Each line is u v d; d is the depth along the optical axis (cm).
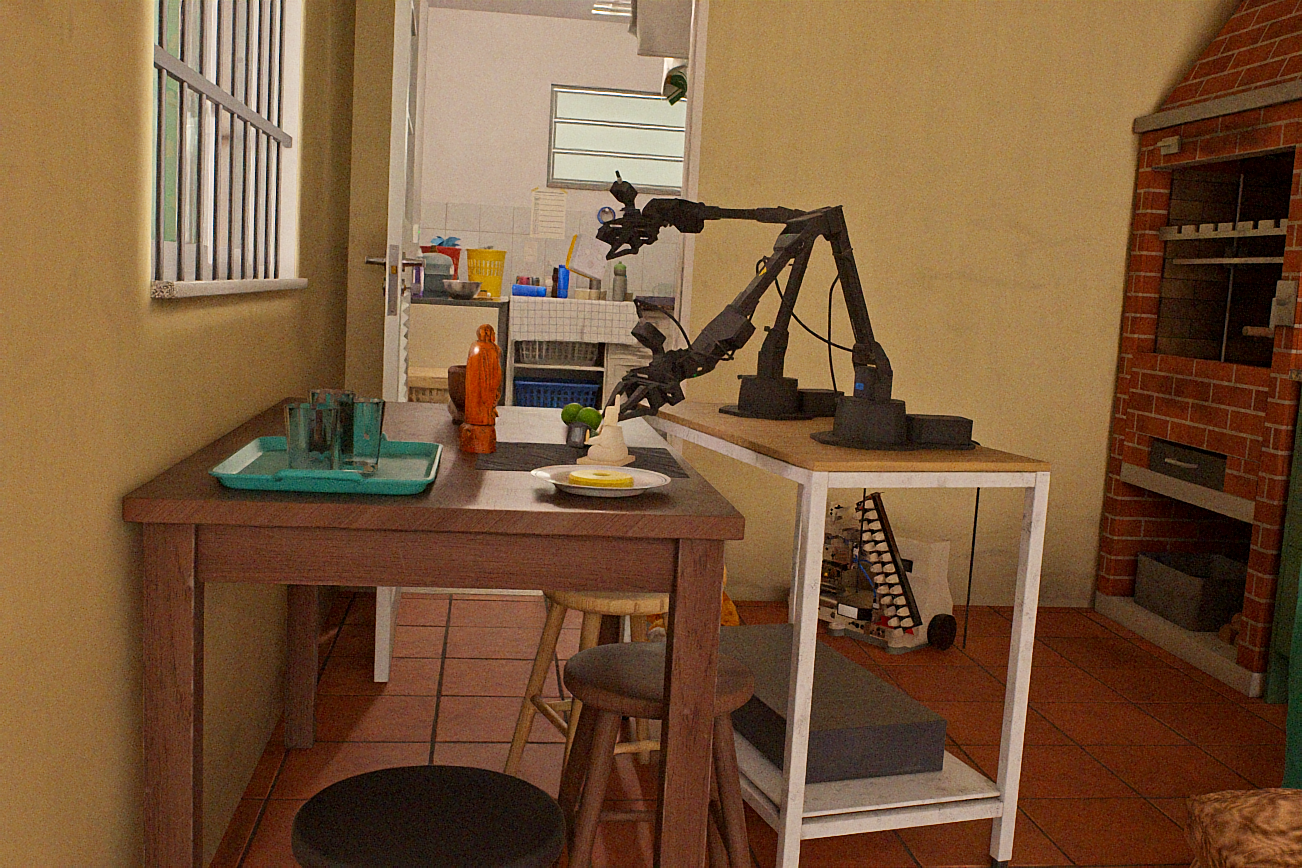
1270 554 331.3
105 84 138.0
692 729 159.0
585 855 177.1
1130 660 366.6
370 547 152.5
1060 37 401.2
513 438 215.9
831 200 398.2
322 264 323.0
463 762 262.1
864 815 214.7
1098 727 306.2
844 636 375.5
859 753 225.9
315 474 150.0
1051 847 236.4
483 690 308.1
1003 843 224.4
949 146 401.0
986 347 411.4
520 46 740.5
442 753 266.4
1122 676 349.9
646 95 758.0
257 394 238.9
